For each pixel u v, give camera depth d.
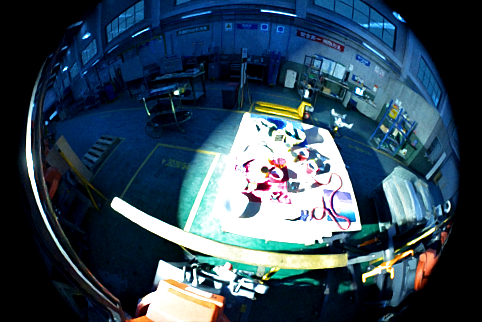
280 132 1.059
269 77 4.678
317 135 1.263
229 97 2.846
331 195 0.788
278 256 0.263
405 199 0.807
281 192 0.817
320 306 0.648
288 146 1.006
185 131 2.397
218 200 0.723
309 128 1.339
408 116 1.976
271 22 2.990
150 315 0.168
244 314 0.437
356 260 0.702
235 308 0.465
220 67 4.630
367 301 0.453
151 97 1.724
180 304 0.259
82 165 1.308
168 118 2.362
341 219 0.679
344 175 0.924
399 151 2.411
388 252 0.393
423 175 1.924
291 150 1.078
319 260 0.246
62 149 0.770
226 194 0.759
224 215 0.675
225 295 0.522
